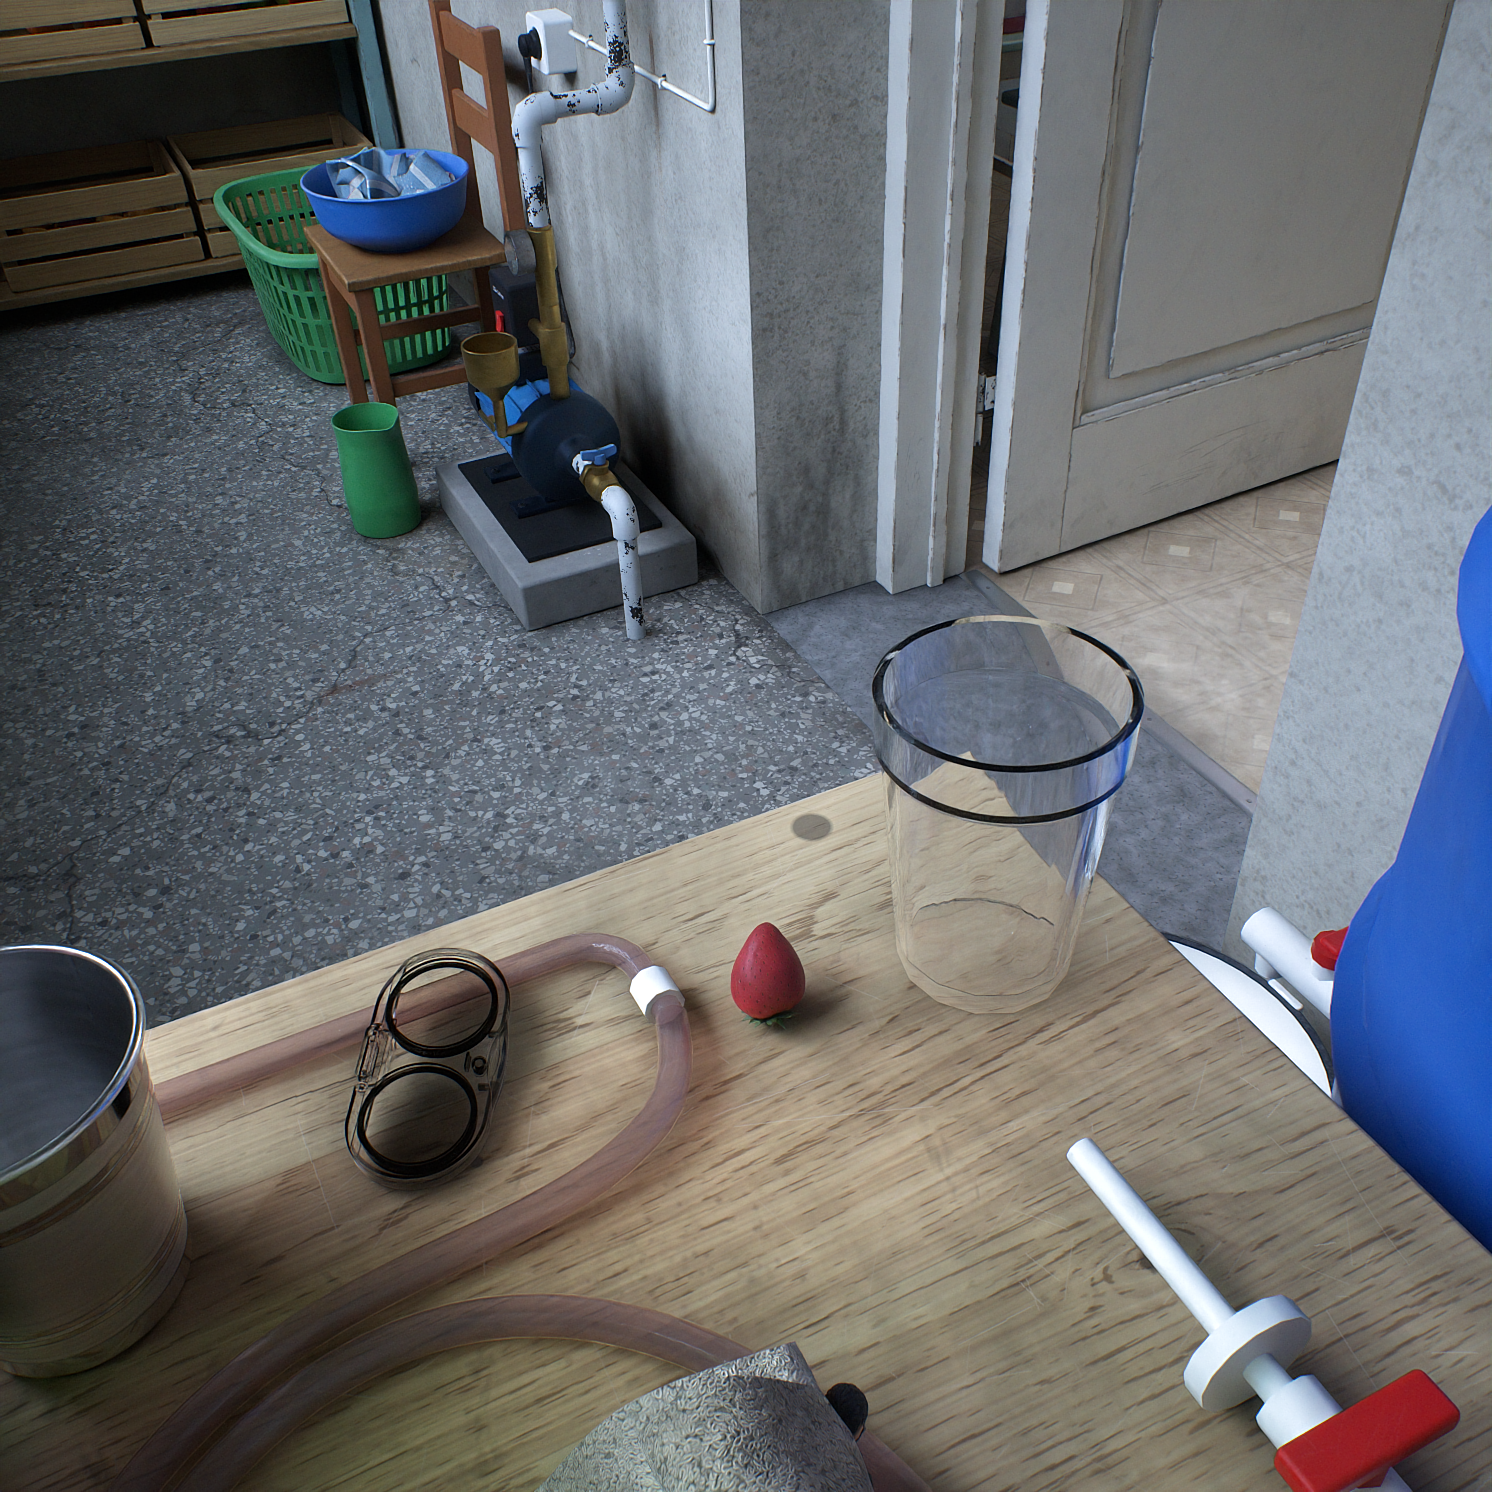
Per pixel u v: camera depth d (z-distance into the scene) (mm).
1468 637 424
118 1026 365
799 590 1991
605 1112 422
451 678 1894
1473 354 848
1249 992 1039
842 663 1886
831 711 1804
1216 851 1577
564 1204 398
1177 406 2015
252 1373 364
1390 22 1834
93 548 2201
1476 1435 341
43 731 1836
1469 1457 337
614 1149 411
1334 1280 372
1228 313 1971
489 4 2250
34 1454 351
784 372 1789
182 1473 346
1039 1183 397
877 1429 346
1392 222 2027
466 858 1617
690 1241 387
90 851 1652
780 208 1667
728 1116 419
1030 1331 364
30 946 360
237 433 2499
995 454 1939
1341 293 2055
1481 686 408
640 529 2020
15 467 2424
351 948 1514
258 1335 372
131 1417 357
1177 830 1606
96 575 2137
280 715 1844
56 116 3006
